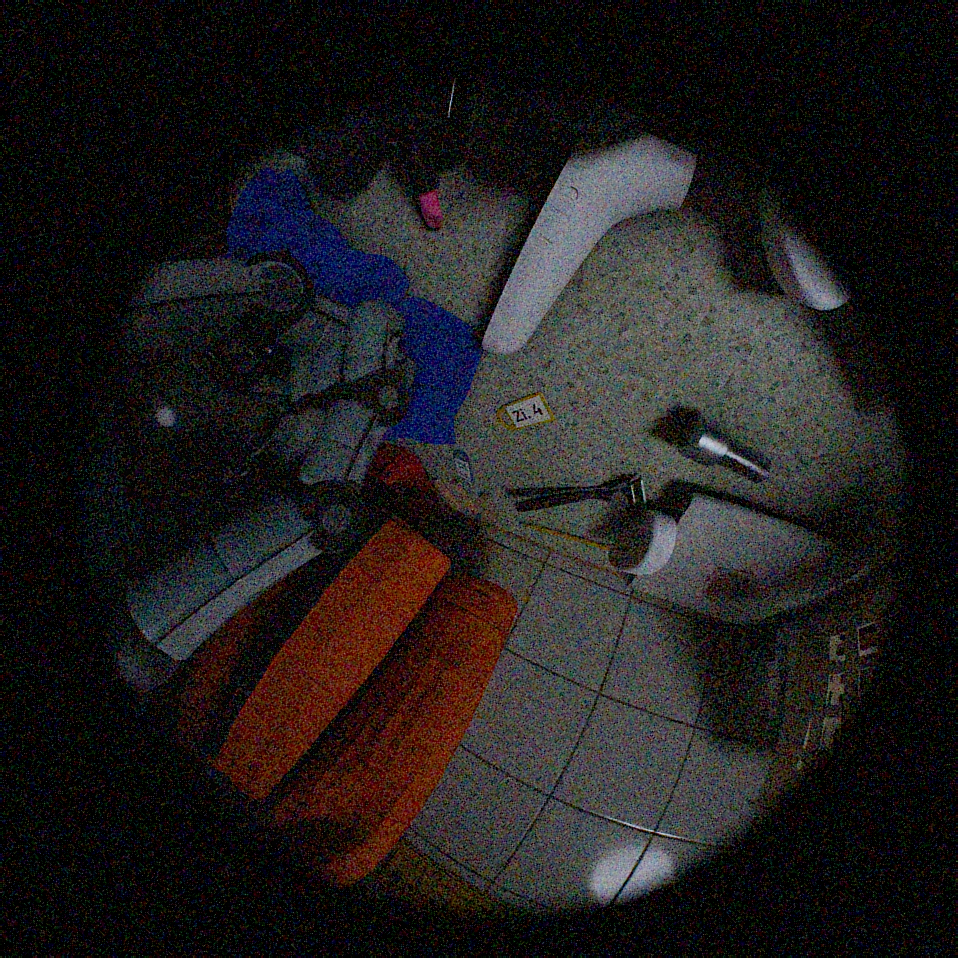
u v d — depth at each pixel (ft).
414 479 1.220
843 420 0.211
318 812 0.374
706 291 0.253
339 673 0.600
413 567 0.754
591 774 0.627
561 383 0.548
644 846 0.369
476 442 0.892
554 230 0.230
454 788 0.653
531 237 0.249
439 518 1.582
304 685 0.546
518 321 0.377
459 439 0.930
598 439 0.615
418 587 0.760
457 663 0.706
